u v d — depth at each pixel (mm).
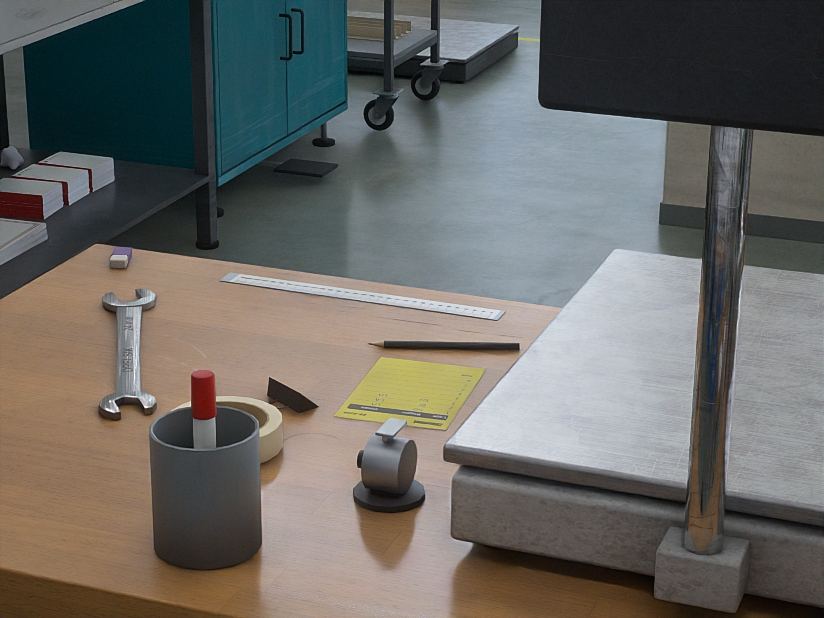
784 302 1710
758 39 1178
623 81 1218
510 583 1398
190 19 4544
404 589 1388
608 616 1354
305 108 5370
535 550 1405
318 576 1405
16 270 3996
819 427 1450
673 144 4879
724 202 1225
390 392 1733
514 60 6740
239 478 1398
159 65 4847
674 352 1593
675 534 1345
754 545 1338
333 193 5199
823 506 1323
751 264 4664
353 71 6561
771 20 1171
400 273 4580
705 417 1280
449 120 5947
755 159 4813
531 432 1436
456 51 6466
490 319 1913
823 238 4812
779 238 4854
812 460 1394
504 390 1513
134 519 1491
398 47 5841
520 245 4788
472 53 6439
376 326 1894
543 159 5536
